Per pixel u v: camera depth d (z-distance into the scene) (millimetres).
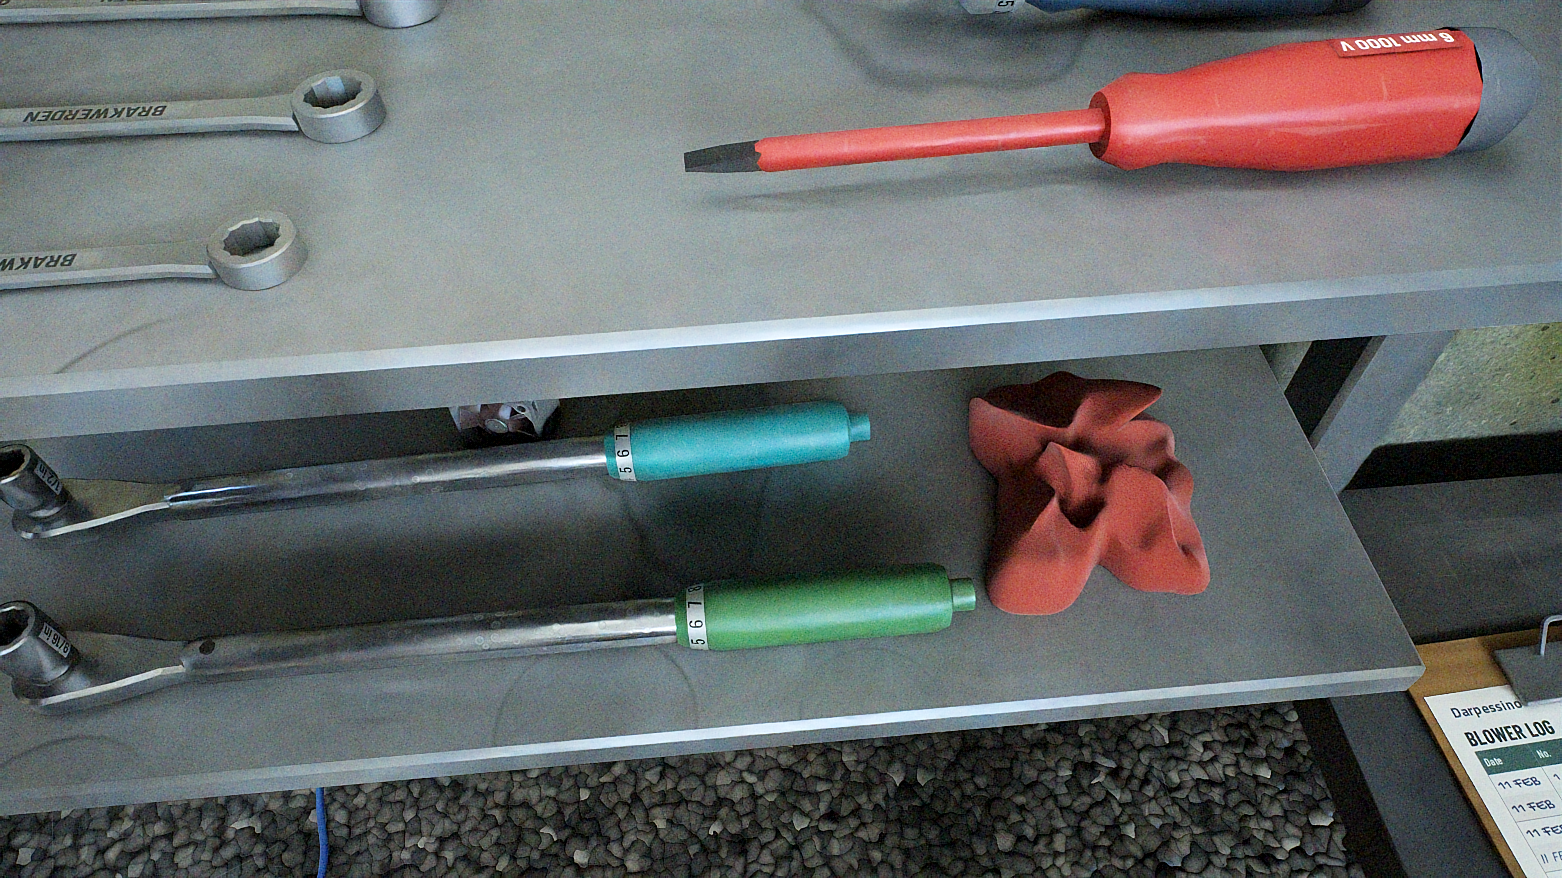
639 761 818
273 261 230
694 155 238
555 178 257
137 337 224
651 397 502
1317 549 440
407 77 287
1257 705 836
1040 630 418
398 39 300
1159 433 460
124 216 251
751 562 442
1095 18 299
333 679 412
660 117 272
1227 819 780
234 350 221
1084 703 401
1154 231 239
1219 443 477
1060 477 434
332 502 453
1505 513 687
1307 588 428
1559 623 635
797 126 268
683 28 300
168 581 442
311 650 397
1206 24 295
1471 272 229
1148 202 246
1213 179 251
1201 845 768
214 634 426
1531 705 595
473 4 311
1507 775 573
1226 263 232
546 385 230
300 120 265
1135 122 234
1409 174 250
